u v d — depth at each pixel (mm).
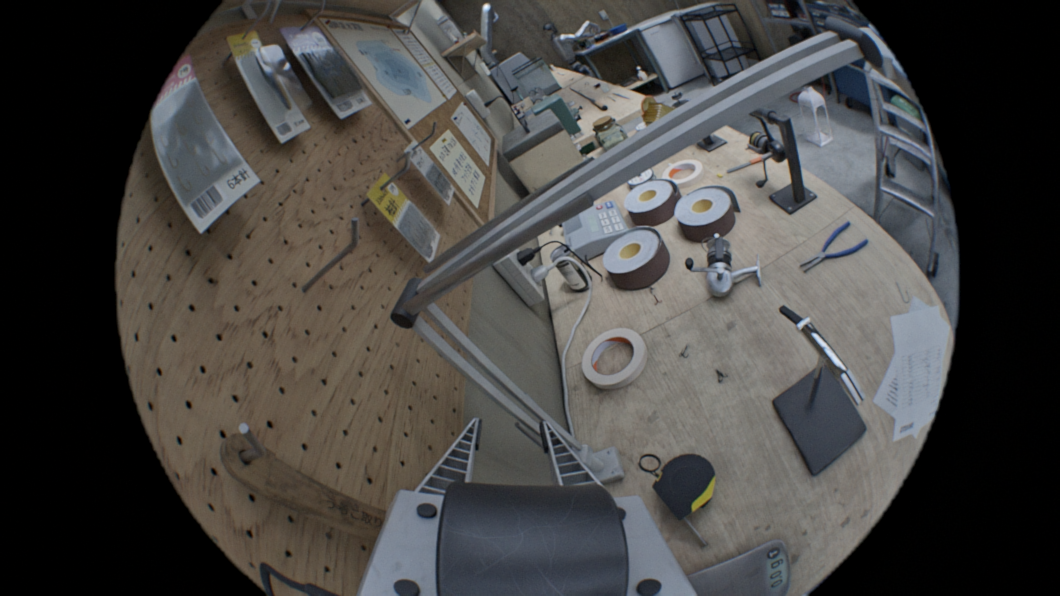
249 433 76
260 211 197
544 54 3592
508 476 349
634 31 2965
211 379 115
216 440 99
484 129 1156
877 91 711
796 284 486
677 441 441
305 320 202
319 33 309
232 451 86
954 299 435
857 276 408
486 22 2510
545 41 3491
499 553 53
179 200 105
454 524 58
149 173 88
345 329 236
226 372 127
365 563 131
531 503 67
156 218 99
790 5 1505
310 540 113
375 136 410
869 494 183
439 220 473
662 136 122
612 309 698
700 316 568
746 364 458
